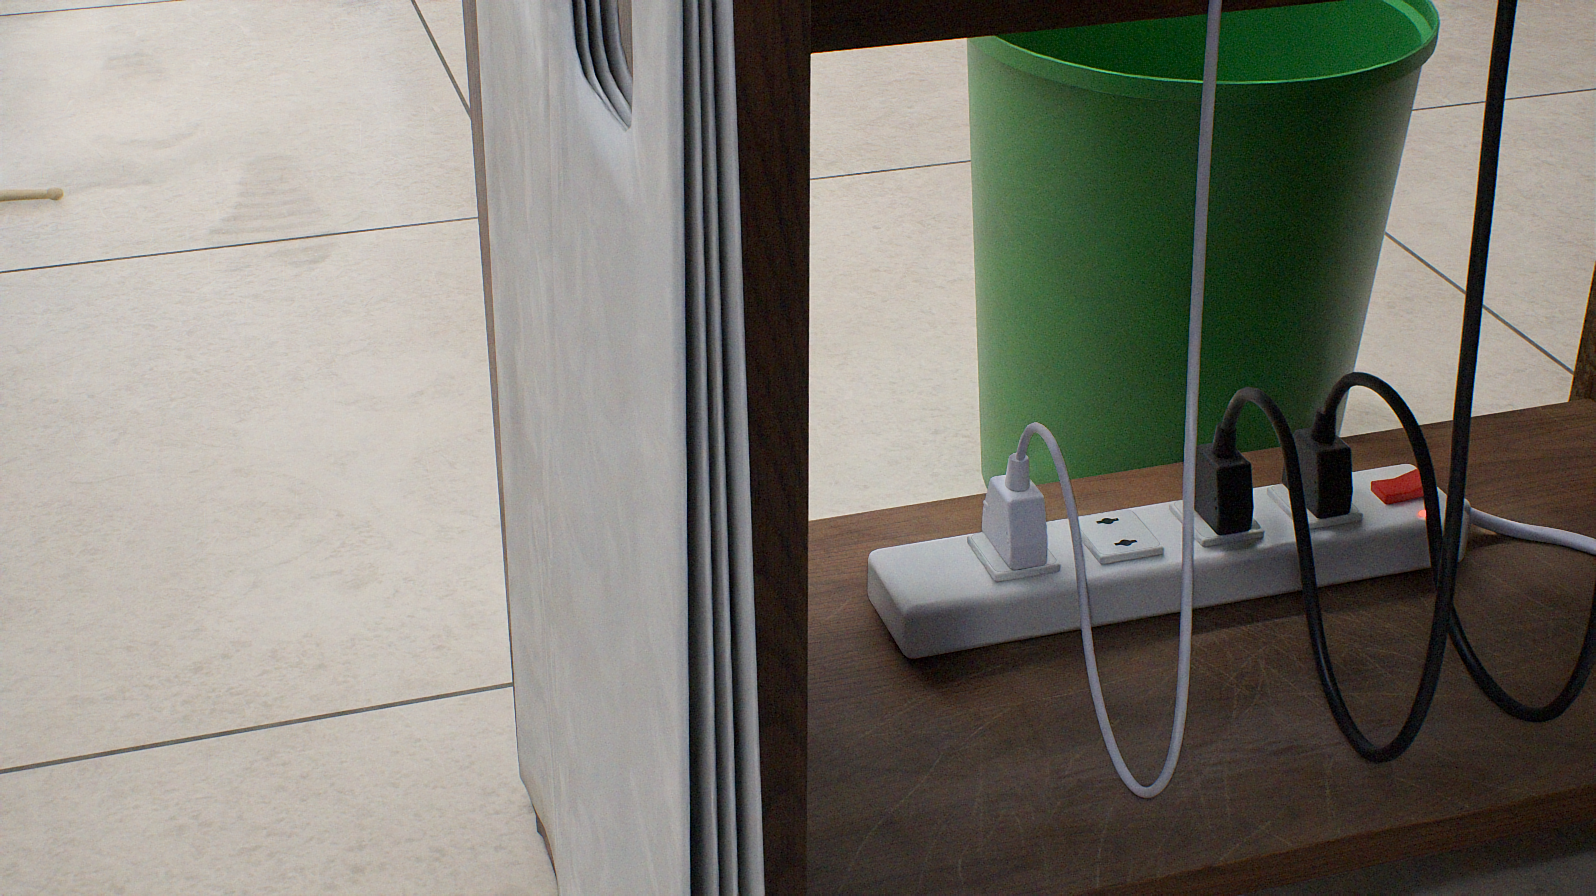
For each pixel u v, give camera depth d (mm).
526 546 644
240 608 1184
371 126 1811
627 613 498
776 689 566
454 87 1892
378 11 2072
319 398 1394
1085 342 1158
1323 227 1120
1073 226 1128
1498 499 1051
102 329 1480
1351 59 1238
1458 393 764
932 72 1929
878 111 1844
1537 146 1779
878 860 819
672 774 472
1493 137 726
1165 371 1150
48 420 1368
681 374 411
